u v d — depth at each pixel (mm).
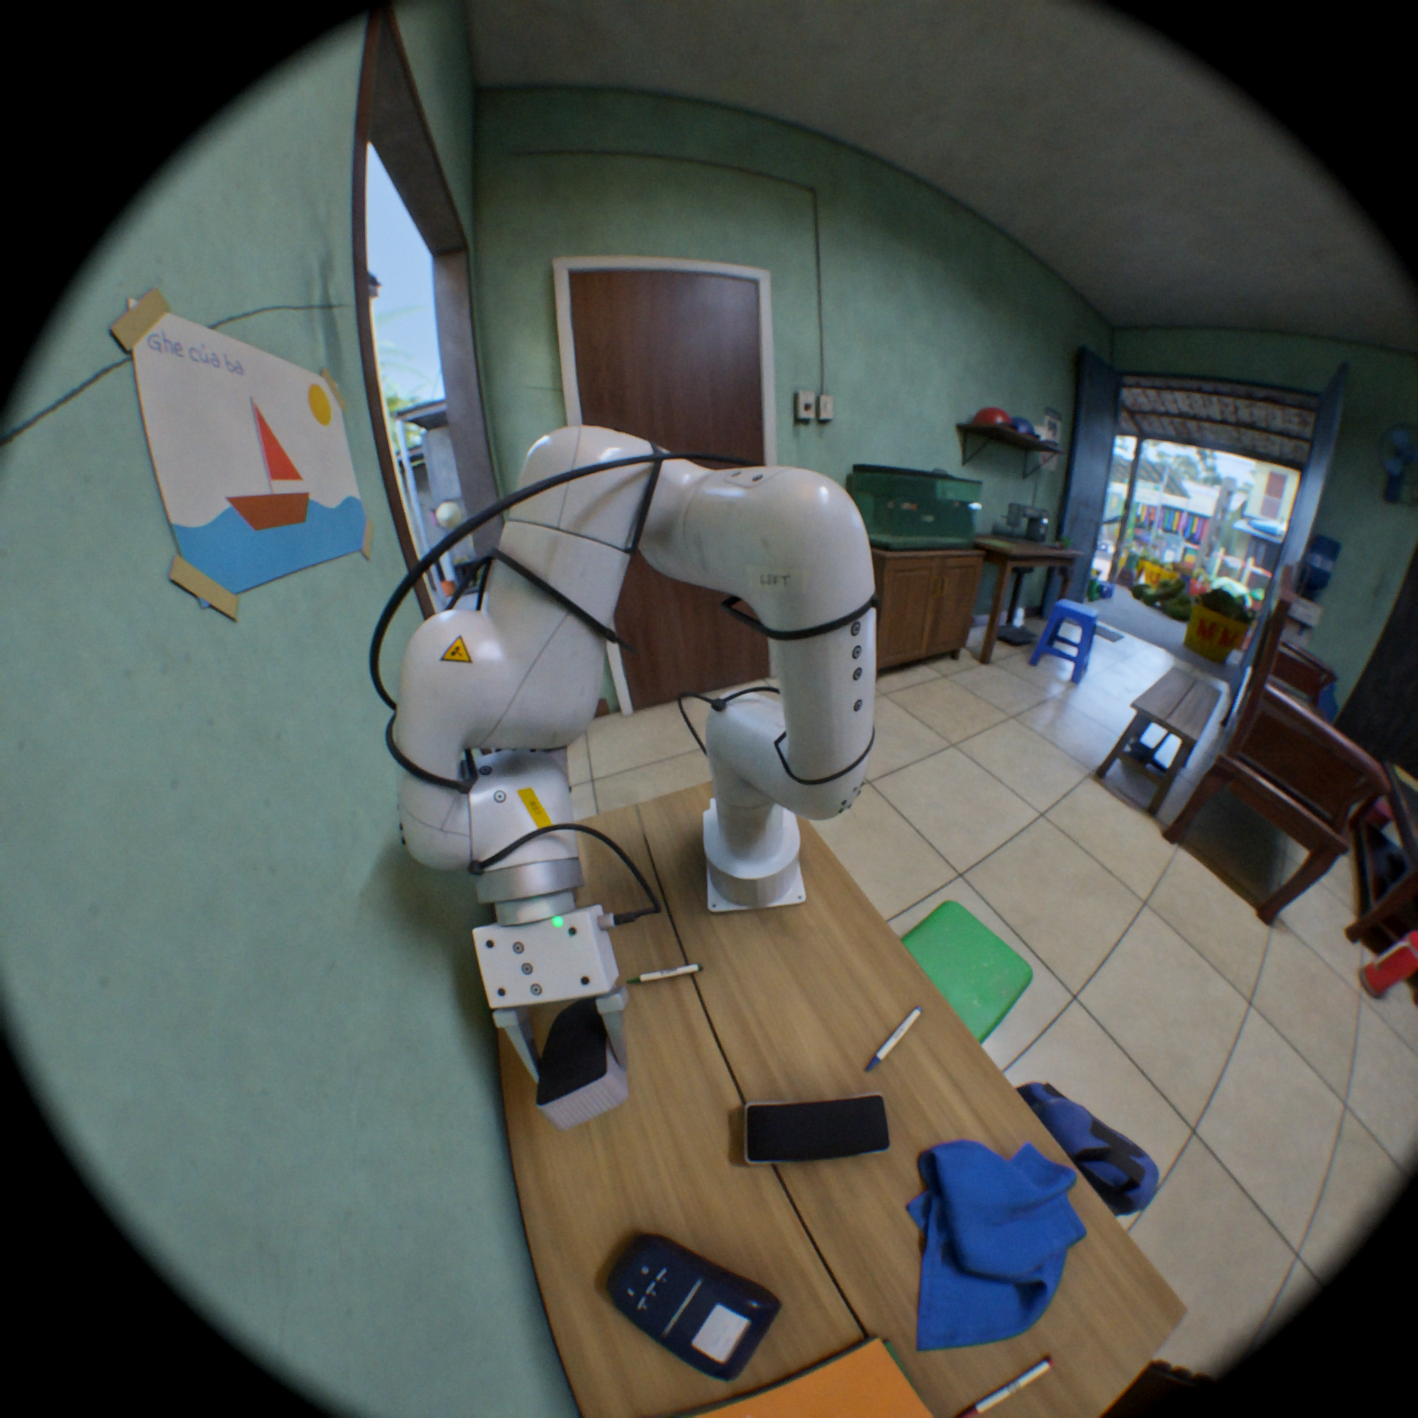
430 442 3972
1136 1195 164
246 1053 72
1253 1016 429
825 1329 101
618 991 222
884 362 1501
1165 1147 313
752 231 962
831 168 811
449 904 365
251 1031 81
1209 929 691
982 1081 269
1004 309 1467
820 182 855
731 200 849
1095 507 2612
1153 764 1354
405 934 264
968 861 1111
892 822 1281
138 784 62
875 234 1071
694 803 645
